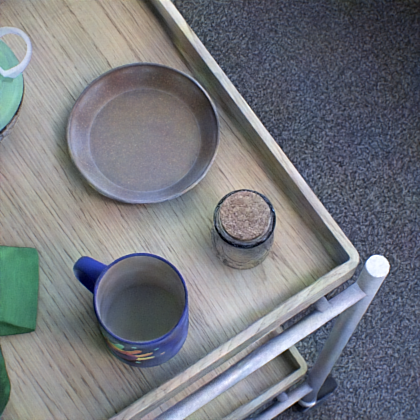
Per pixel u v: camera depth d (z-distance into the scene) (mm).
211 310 1079
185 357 1064
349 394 1818
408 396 1818
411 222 1912
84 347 1066
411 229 1908
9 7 1178
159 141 1128
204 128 1128
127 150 1125
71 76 1154
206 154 1115
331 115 1972
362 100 1982
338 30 2024
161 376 1058
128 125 1133
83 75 1155
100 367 1060
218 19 2028
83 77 1154
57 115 1141
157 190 1111
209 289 1085
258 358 1081
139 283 1074
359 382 1824
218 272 1091
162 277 1042
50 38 1168
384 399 1816
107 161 1121
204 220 1107
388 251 1895
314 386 1581
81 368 1060
